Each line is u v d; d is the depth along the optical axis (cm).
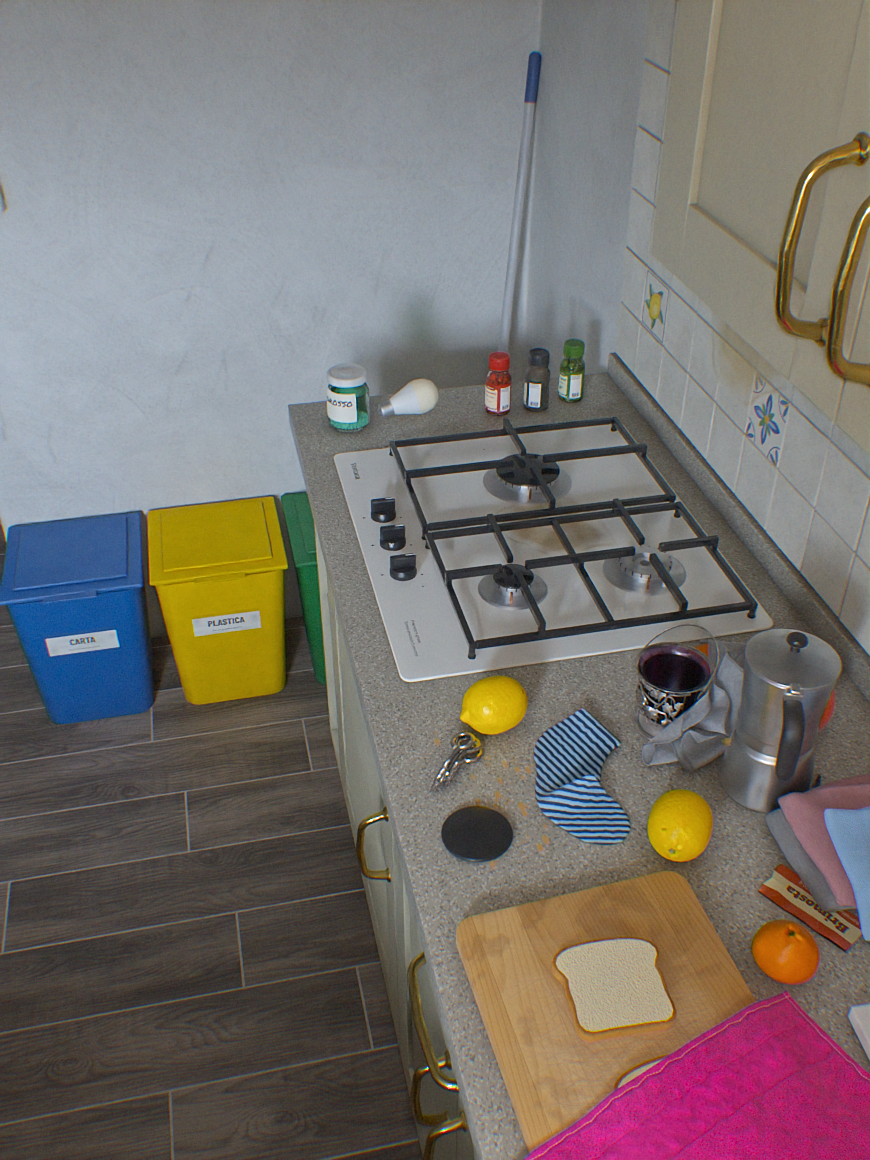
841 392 80.2
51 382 245.9
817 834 113.6
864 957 107.0
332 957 212.4
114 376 248.5
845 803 117.4
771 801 120.7
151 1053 196.5
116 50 211.5
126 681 259.7
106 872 228.7
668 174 103.3
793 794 117.4
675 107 100.1
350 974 209.4
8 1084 191.7
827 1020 101.6
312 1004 204.3
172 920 219.3
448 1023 101.5
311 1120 186.7
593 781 122.3
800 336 80.5
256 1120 186.7
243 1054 196.4
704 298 99.5
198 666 261.6
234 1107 188.5
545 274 244.3
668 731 125.4
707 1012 100.3
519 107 234.2
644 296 189.9
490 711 127.9
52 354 242.5
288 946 214.4
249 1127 185.7
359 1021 201.6
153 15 209.7
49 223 226.5
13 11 203.8
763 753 118.1
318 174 233.1
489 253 251.1
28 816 241.1
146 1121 186.5
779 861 116.5
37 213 225.1
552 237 236.3
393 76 225.2
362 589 155.0
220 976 209.1
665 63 170.1
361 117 228.7
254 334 249.9
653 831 114.4
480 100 231.6
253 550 251.5
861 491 133.3
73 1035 199.2
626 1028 97.8
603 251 208.0
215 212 233.0
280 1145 183.3
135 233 231.6
